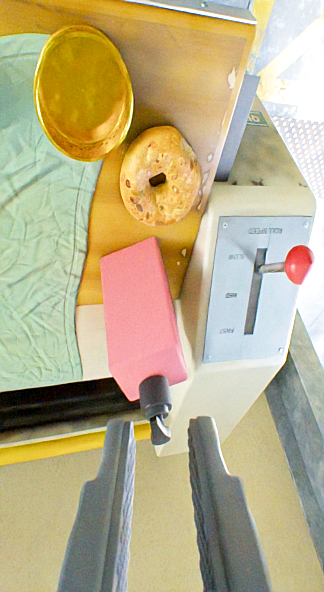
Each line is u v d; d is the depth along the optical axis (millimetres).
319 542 732
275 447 831
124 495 110
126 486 113
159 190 344
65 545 649
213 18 264
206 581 94
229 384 504
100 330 474
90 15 244
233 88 302
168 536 689
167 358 335
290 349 863
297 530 742
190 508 724
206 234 395
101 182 338
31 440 531
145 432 537
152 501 717
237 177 410
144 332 340
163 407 332
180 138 305
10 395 603
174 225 397
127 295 367
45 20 240
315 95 1392
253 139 464
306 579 699
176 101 299
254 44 1207
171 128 304
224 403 554
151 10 250
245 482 774
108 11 244
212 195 384
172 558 671
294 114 1431
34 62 255
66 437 516
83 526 97
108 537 94
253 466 797
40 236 366
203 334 437
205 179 362
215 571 85
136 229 389
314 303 2552
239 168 421
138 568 652
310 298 2490
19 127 285
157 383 337
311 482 795
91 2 239
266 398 894
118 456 122
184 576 659
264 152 452
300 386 823
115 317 358
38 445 498
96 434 521
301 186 426
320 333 2926
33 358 460
